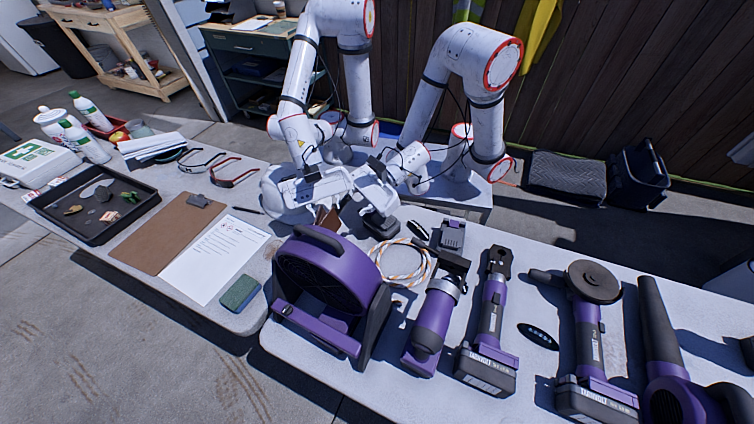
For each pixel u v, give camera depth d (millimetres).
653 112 1781
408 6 1922
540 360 631
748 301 1237
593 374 554
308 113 2412
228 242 891
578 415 524
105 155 1199
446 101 2307
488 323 634
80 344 1399
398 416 572
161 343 1387
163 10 2077
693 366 611
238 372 1286
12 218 2020
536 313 702
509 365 558
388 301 620
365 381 616
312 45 843
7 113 3152
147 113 3021
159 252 872
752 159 1302
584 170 1959
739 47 1435
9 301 1575
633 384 593
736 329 658
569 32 1670
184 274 818
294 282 646
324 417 1160
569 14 1612
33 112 3143
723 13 1377
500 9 1741
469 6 1681
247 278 766
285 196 737
